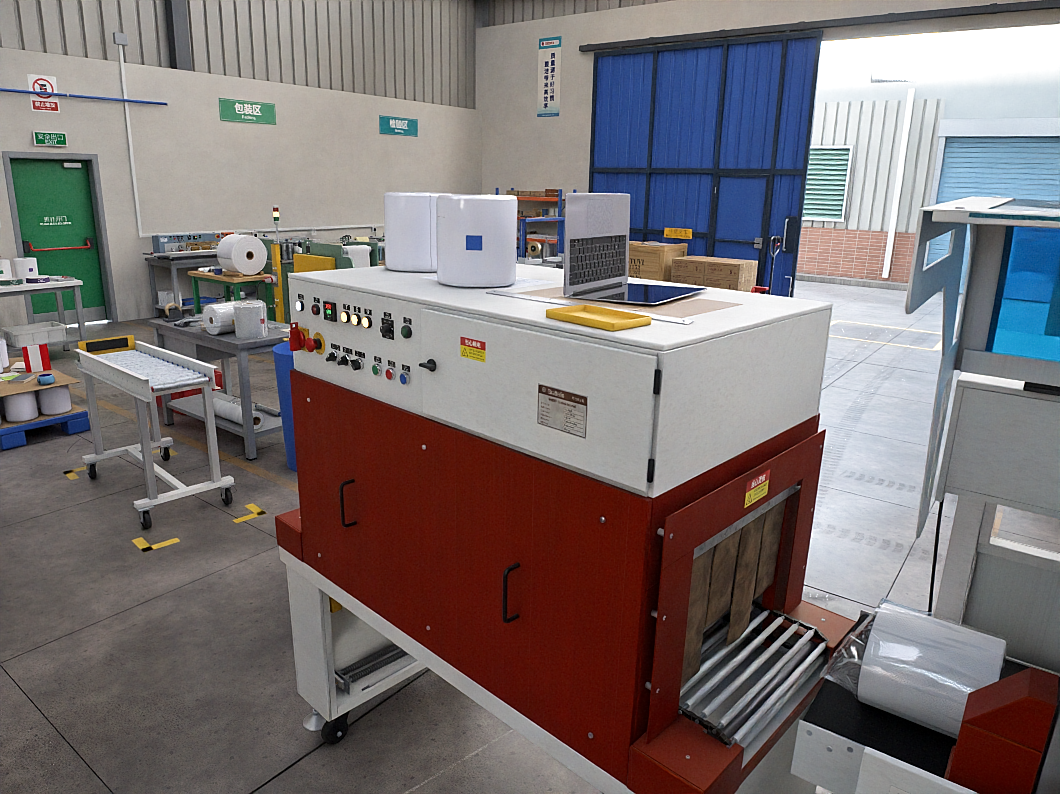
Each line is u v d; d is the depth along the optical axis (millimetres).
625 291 1679
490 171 14159
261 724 2436
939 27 9232
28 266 7066
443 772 2257
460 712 2522
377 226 12400
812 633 1658
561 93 12840
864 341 9052
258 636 2914
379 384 1722
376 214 12367
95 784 2160
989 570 1790
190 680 2641
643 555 1234
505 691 1579
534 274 2015
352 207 11935
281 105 10559
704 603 1453
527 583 1459
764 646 1868
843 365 7757
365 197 12112
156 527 3805
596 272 1703
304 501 2079
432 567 1685
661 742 1349
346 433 1844
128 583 3267
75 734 2356
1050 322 9170
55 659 2727
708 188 11498
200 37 9590
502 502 1466
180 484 3968
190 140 9583
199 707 2505
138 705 2503
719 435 1346
